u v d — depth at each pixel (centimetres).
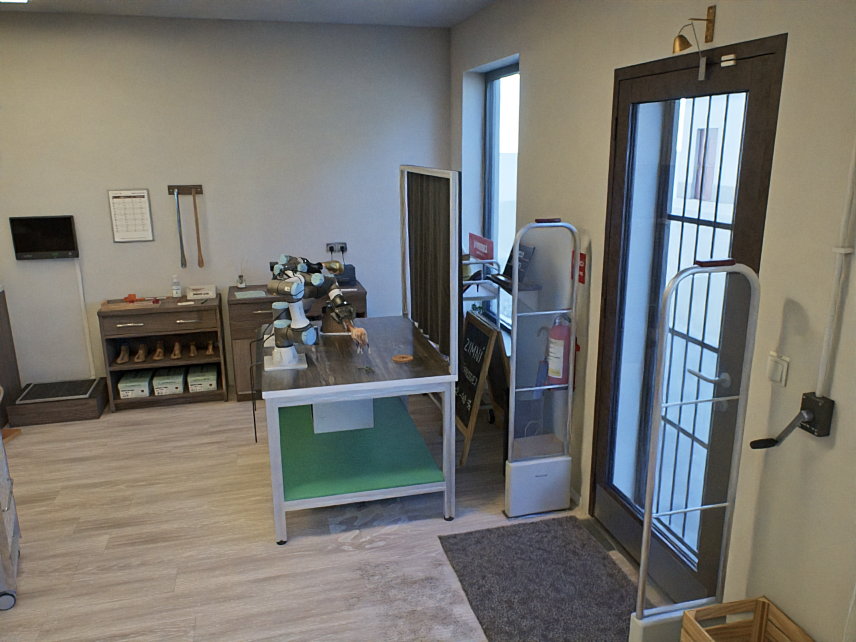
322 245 526.3
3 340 467.5
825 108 185.1
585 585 288.1
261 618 270.3
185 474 389.4
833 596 194.9
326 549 316.1
